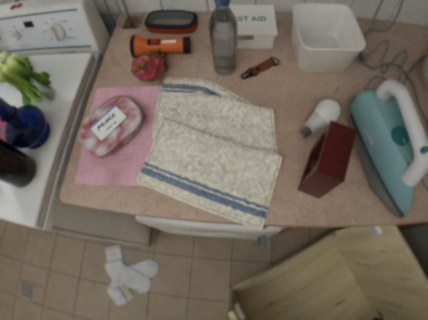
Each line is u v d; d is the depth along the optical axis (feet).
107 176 1.910
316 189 1.601
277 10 2.636
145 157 1.966
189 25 2.489
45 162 1.898
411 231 3.324
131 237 3.475
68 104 2.148
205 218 1.733
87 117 2.022
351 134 1.445
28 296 3.886
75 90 2.216
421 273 2.139
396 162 1.547
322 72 2.243
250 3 2.594
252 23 2.316
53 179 1.906
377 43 2.374
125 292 3.901
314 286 3.747
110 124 1.971
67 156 2.078
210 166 1.890
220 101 2.113
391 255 2.557
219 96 2.124
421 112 1.966
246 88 2.215
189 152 1.925
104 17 2.887
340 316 3.463
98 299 3.887
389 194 1.629
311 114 2.053
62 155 2.030
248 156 1.869
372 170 1.747
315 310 3.561
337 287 3.694
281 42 2.441
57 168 1.960
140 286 3.955
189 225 2.649
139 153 1.985
